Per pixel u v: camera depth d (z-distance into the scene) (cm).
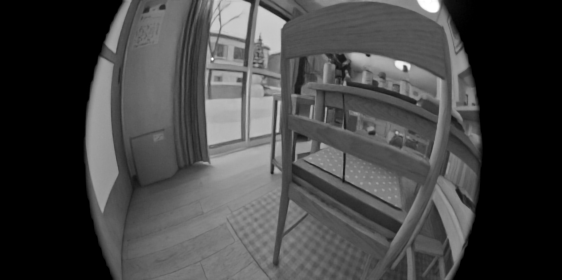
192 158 119.2
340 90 55.0
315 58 205.0
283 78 30.8
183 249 44.9
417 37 6.8
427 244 22.8
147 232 38.3
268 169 138.5
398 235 16.2
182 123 102.2
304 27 21.8
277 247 48.7
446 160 39.3
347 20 14.6
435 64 5.7
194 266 40.1
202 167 123.3
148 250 30.0
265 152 179.4
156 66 67.8
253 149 185.0
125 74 35.7
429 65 6.8
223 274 42.6
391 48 11.3
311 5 179.2
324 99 67.7
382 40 11.9
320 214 33.1
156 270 25.0
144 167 68.5
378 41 12.4
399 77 342.0
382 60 297.5
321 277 46.1
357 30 14.2
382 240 20.4
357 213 27.5
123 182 38.7
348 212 29.0
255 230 69.7
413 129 35.5
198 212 71.5
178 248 43.8
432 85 189.5
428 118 25.7
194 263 41.4
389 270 38.1
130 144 55.7
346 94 58.4
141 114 66.7
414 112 31.1
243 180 115.1
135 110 59.1
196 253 46.7
